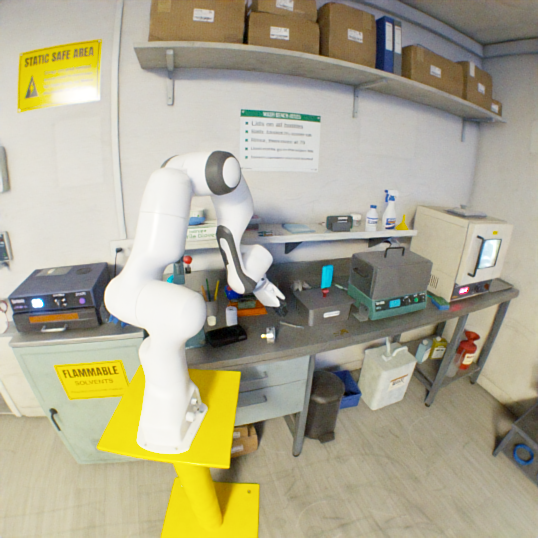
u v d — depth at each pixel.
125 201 1.239
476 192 1.869
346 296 1.270
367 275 1.228
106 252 1.293
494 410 1.641
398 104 1.471
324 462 1.417
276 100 1.278
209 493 0.879
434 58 1.139
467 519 0.966
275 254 1.591
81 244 1.236
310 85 1.293
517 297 1.617
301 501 1.194
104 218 1.233
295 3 0.900
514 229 1.602
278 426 1.663
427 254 1.511
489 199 1.767
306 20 0.931
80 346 0.951
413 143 1.600
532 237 1.474
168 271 1.434
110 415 1.108
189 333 0.549
